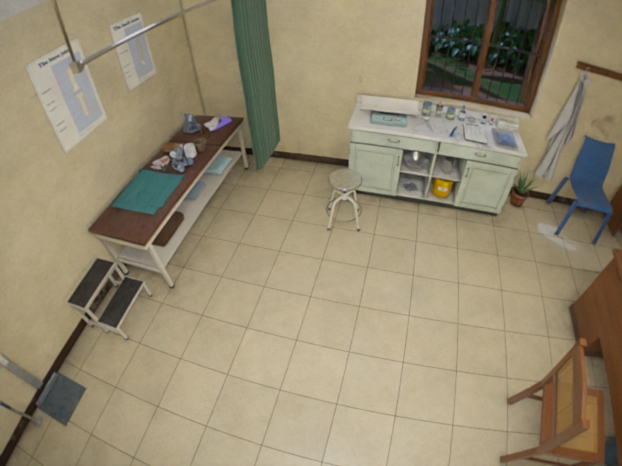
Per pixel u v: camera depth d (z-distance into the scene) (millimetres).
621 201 2910
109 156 2589
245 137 4026
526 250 2961
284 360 2371
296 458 1890
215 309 2685
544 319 2442
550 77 2544
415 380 2213
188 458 1878
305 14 2813
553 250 2938
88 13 1983
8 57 1504
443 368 2256
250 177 3872
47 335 2151
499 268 2837
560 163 3086
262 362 2364
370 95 3243
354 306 2665
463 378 2188
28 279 1959
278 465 1860
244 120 3851
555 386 1505
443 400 2093
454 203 3271
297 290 2793
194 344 2467
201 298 2761
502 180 2922
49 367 2169
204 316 2640
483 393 2094
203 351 2427
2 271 1744
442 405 2070
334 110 3473
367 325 2542
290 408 2124
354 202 3060
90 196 2460
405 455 1863
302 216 3394
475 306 2591
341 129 3616
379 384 2213
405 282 2799
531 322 2437
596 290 2133
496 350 2308
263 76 3032
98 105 2341
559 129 2761
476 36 6241
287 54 3147
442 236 3136
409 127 2930
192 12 3012
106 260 2567
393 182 3307
